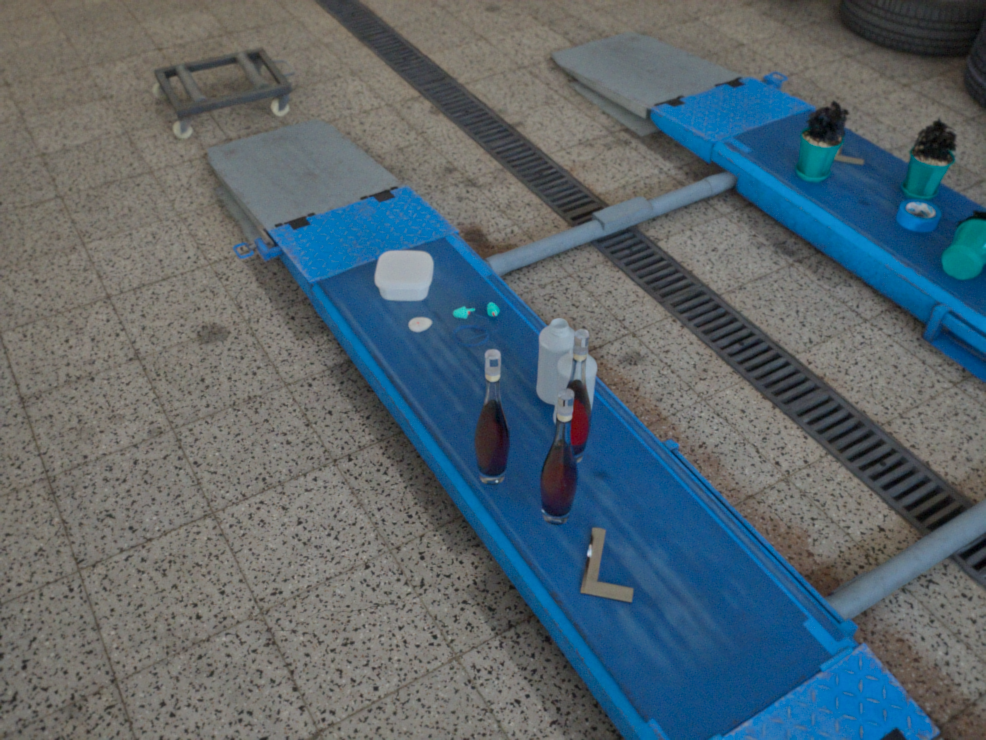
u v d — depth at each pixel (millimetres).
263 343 2525
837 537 2070
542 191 3092
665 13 4082
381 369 2266
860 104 3497
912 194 2782
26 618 1917
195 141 3286
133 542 2054
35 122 3378
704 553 1879
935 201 2794
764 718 1633
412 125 3373
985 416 2339
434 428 2122
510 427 2125
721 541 1900
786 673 1691
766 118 3157
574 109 3462
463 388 2215
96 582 1980
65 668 1837
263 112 3437
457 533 2075
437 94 3544
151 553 2033
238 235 2882
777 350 2513
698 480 2041
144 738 1736
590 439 2099
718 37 3910
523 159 3210
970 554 2170
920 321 2601
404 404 2187
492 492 1989
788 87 3592
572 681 1821
